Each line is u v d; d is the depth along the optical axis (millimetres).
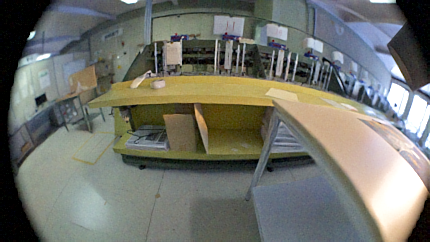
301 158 1190
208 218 775
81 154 1035
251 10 2582
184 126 839
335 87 1301
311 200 661
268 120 1074
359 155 200
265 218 593
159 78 909
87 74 1327
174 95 663
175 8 2399
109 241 413
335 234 395
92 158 1043
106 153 1177
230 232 687
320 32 1784
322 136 274
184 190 970
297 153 1031
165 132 1006
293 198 697
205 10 2546
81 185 690
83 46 2194
